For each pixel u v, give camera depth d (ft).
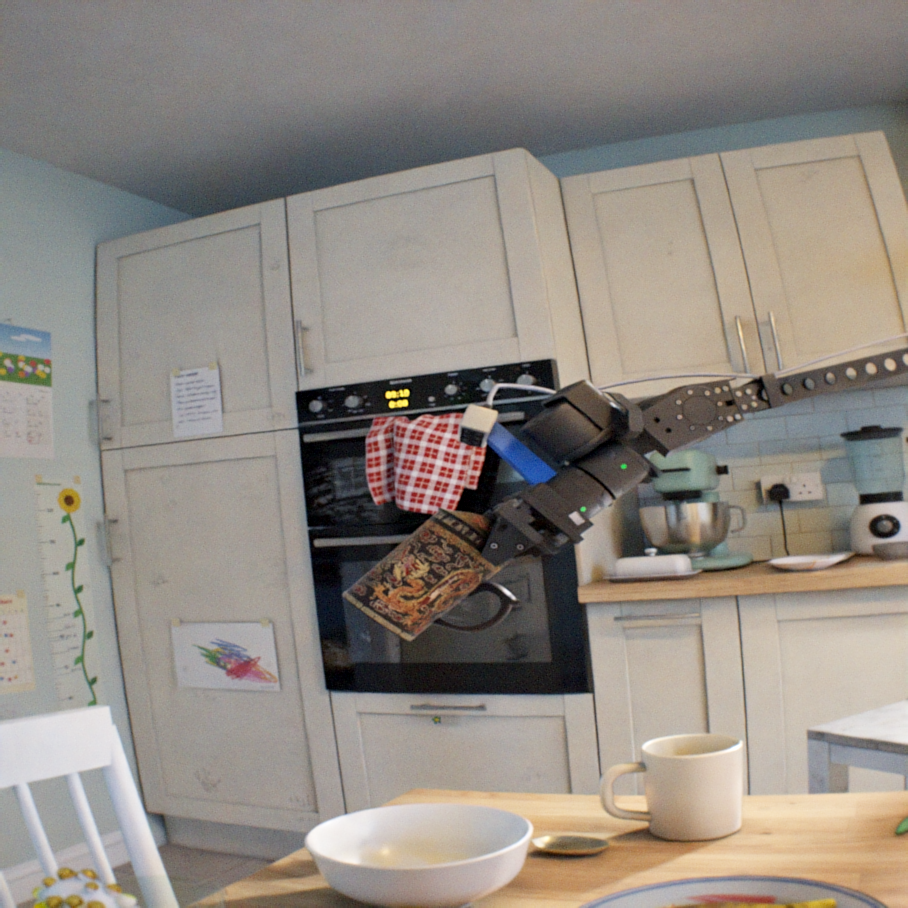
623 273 7.415
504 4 5.898
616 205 7.477
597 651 6.389
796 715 5.839
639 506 8.247
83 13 5.513
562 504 2.634
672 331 7.227
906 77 7.044
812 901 1.611
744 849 2.152
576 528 2.625
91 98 6.849
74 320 8.219
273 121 7.686
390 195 7.339
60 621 7.511
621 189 7.456
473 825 2.200
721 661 6.052
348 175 9.146
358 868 1.808
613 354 7.371
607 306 7.419
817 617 5.837
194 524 7.811
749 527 7.862
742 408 2.869
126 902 1.104
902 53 6.586
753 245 6.996
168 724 7.784
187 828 7.870
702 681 6.112
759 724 5.903
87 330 8.356
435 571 2.607
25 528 7.372
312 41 6.290
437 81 7.119
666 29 6.311
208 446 7.785
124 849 7.416
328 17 5.947
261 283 7.753
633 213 7.417
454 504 6.509
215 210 9.872
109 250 8.442
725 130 8.214
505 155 6.967
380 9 5.885
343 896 2.040
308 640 7.273
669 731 6.160
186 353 7.993
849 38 6.373
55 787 7.013
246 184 9.170
